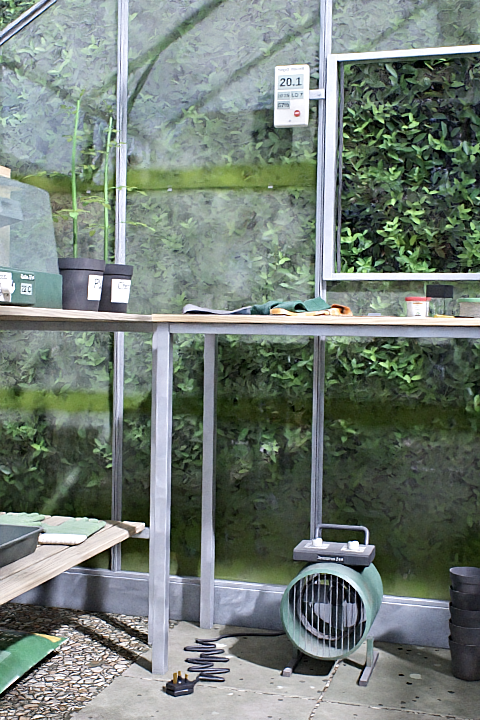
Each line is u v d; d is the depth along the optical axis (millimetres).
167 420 2073
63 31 2832
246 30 2689
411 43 2538
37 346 2890
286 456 2700
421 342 2564
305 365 2673
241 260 2657
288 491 2658
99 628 2414
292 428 2692
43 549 1985
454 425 2558
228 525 2724
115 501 2541
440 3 2531
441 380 2564
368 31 2600
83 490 2857
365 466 2588
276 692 1996
